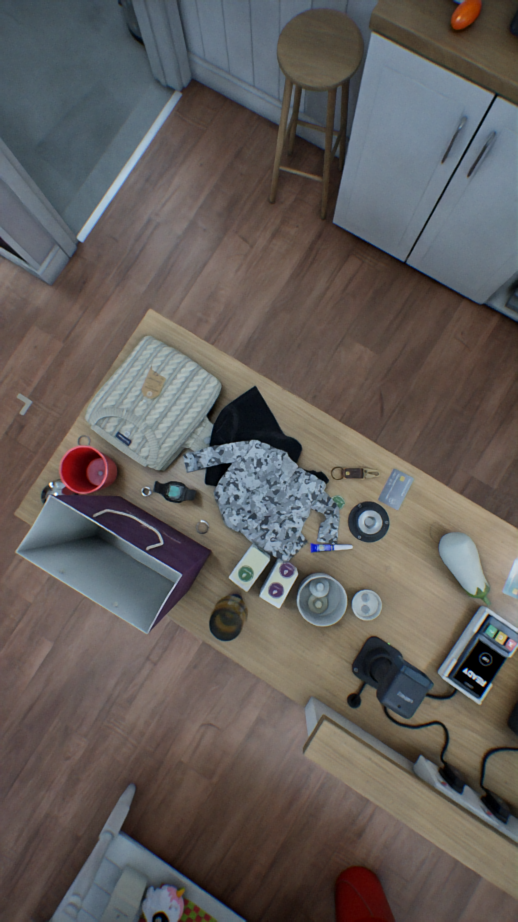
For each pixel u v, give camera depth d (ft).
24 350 6.488
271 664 3.040
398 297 6.323
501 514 5.999
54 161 6.732
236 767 5.857
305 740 5.850
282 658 3.041
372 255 6.393
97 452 2.992
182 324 6.422
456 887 5.619
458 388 6.173
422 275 6.336
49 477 3.220
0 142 4.739
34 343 6.491
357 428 6.183
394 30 3.545
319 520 3.112
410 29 3.483
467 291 5.883
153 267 6.517
